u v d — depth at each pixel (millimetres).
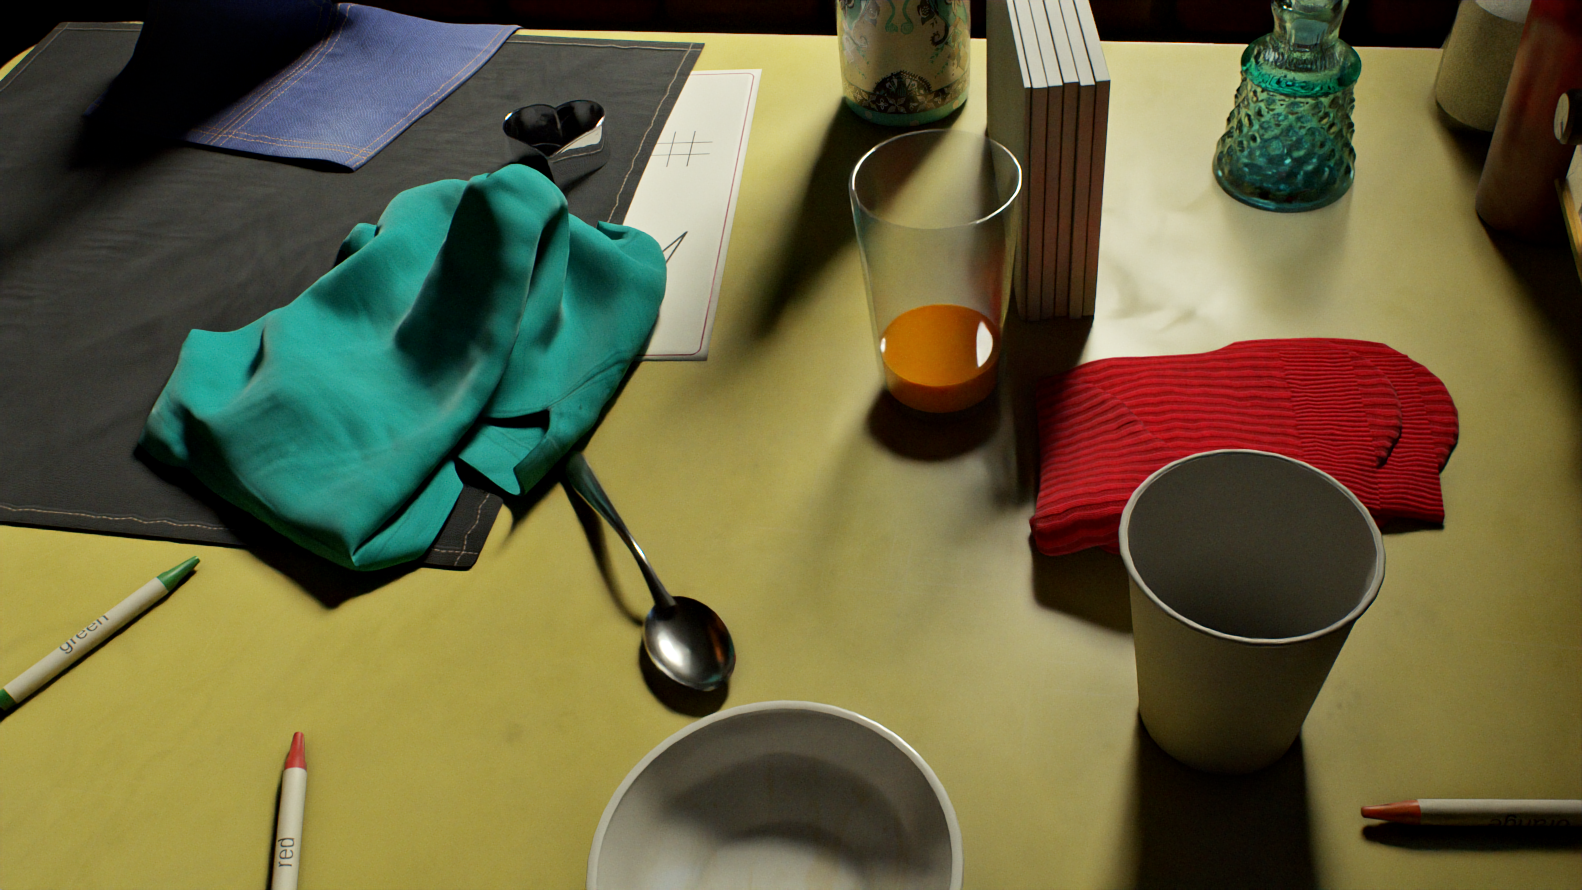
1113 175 760
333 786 542
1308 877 485
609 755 541
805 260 733
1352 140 763
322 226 785
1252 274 697
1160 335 673
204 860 525
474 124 842
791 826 504
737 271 731
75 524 646
